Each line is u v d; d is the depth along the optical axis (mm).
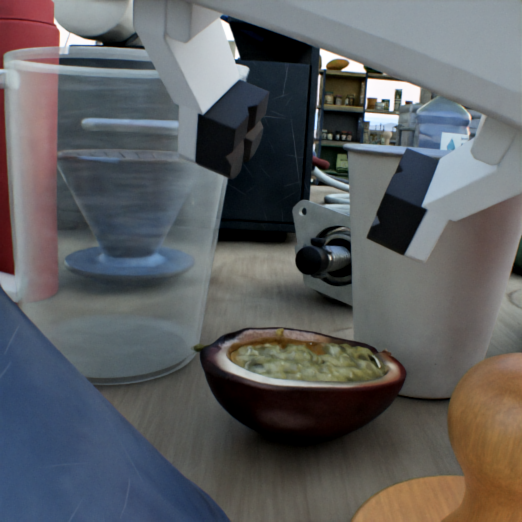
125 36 532
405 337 219
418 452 187
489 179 101
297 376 177
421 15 78
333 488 166
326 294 344
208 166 133
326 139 5373
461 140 2572
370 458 183
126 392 218
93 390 111
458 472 176
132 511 97
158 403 211
